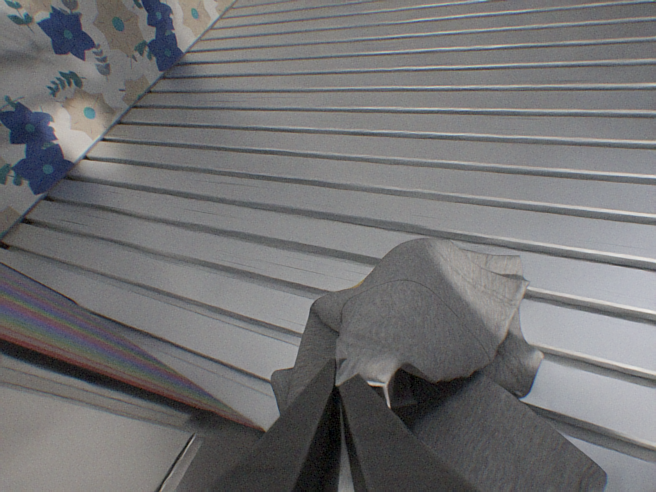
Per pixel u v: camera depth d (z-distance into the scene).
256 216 0.374
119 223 0.427
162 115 0.554
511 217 0.296
